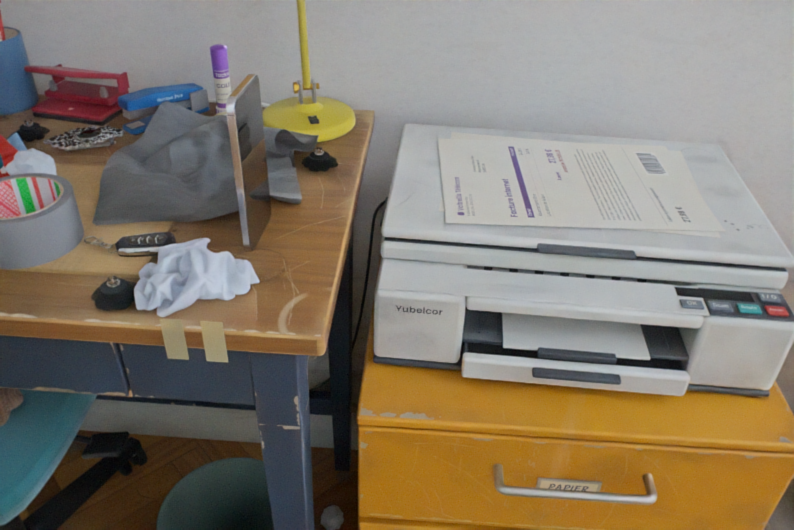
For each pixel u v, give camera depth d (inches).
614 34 36.90
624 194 31.35
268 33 38.05
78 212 27.11
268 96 40.14
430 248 28.94
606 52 37.47
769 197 41.75
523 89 38.94
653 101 38.84
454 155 34.12
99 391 27.02
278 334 23.36
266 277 25.96
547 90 38.88
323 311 24.40
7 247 25.02
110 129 34.84
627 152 34.98
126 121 37.16
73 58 39.56
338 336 46.24
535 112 39.66
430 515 31.03
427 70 38.67
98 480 48.88
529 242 28.21
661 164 33.97
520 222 29.09
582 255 27.77
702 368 28.38
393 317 28.46
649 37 36.86
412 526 31.71
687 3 35.76
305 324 23.80
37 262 25.72
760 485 28.52
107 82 40.26
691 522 30.17
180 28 38.19
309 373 52.53
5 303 24.27
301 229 28.77
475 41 37.59
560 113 39.60
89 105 37.47
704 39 36.73
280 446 28.02
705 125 39.44
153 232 27.92
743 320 26.98
